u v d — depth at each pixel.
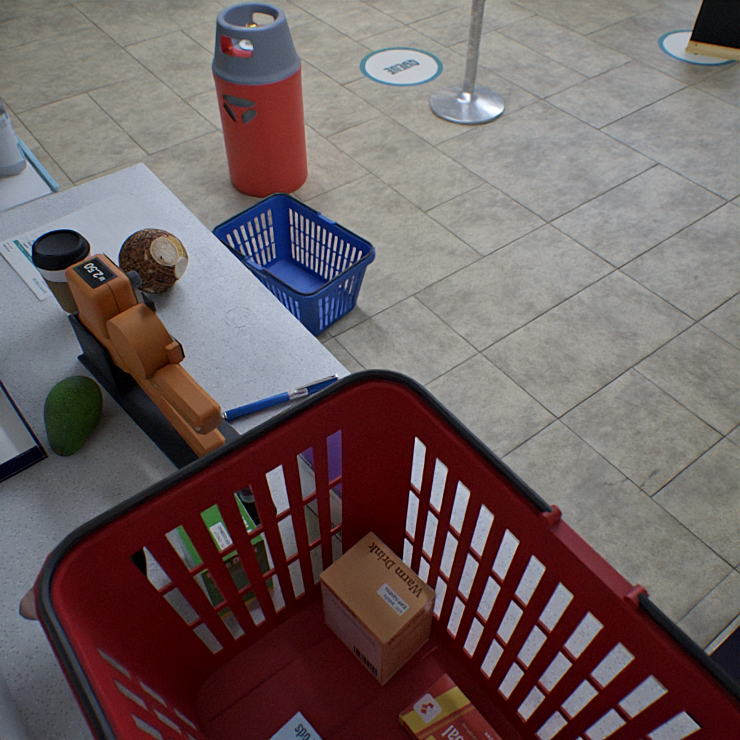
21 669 0.622
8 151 1.155
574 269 2.344
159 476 0.752
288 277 2.310
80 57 3.321
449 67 3.268
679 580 1.633
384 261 2.368
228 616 0.653
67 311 0.889
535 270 2.341
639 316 2.200
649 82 3.181
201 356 0.865
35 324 0.900
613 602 0.442
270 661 0.625
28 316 0.910
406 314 2.203
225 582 0.566
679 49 3.394
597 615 0.458
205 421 0.690
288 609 0.640
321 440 0.551
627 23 3.583
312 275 2.315
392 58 3.324
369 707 0.600
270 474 0.754
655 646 0.426
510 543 0.703
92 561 0.468
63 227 1.029
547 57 3.340
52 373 0.846
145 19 3.595
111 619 0.493
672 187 2.652
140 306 0.718
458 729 0.568
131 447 0.777
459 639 0.610
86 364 0.846
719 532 1.714
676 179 2.686
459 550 0.561
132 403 0.807
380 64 3.284
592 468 1.833
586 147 2.829
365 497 0.621
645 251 2.407
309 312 2.015
